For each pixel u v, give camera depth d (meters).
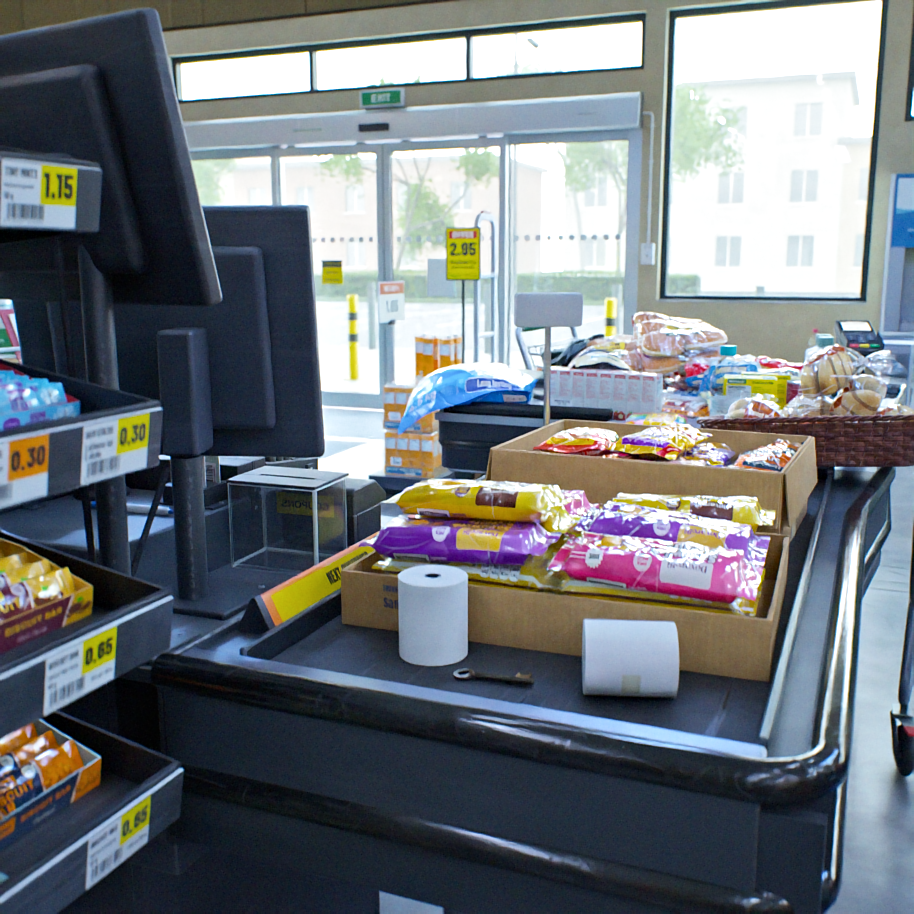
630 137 7.400
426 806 0.841
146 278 0.915
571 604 0.983
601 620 0.902
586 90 7.423
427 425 5.177
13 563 0.815
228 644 0.992
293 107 8.364
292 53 8.384
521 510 1.046
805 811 0.736
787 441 1.516
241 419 1.157
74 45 0.847
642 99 7.255
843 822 0.849
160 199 0.866
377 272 8.298
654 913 0.783
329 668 0.961
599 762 0.763
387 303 5.328
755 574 0.984
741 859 0.742
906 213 6.308
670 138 7.322
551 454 1.394
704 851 0.752
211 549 1.265
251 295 1.106
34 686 0.681
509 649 1.007
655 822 0.763
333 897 1.456
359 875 0.886
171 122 0.832
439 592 0.952
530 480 1.408
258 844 0.925
